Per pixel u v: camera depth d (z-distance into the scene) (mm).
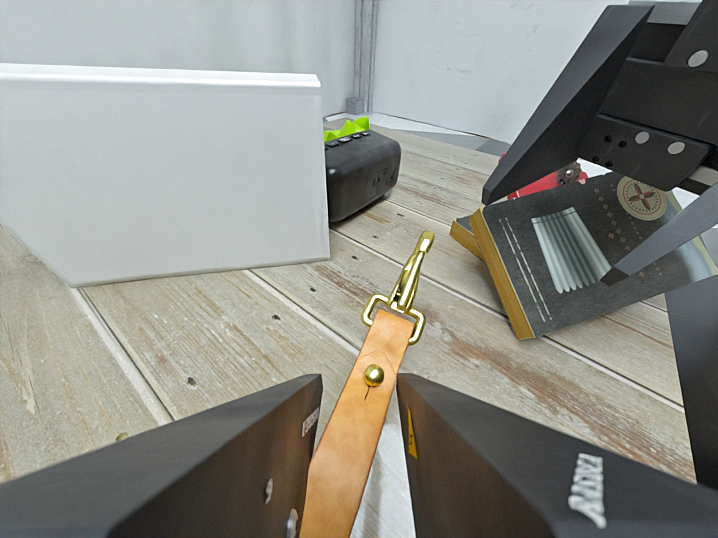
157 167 176
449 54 601
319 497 80
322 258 266
